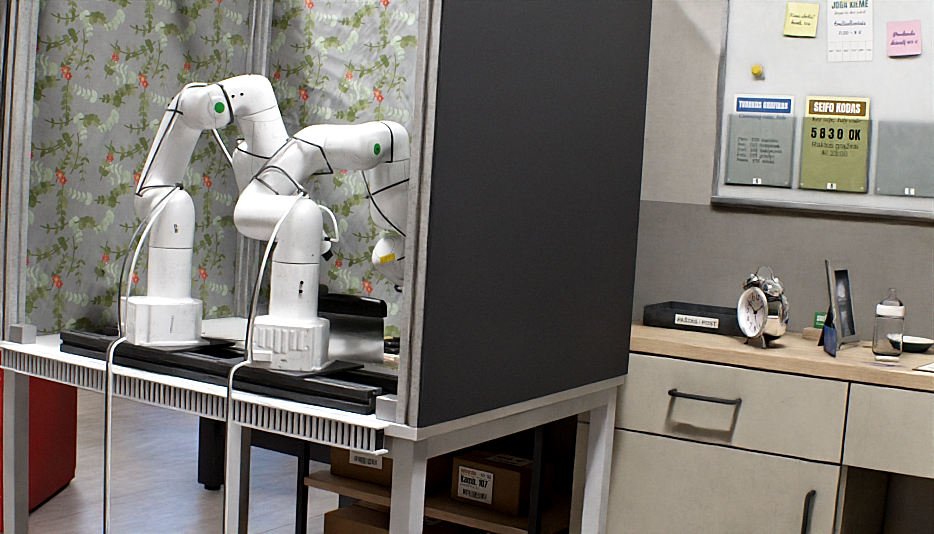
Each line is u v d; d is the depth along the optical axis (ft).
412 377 6.024
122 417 18.082
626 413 8.363
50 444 13.438
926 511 8.513
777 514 7.776
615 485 8.420
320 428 6.218
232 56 9.453
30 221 7.957
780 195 9.086
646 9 7.810
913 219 8.573
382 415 6.136
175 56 8.940
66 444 13.999
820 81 8.886
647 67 7.893
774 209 9.156
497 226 6.460
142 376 6.950
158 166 7.517
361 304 7.813
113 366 7.186
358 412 6.258
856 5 8.708
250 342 6.401
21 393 7.816
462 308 6.239
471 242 6.255
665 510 8.215
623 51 7.570
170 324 7.121
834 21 8.805
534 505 8.932
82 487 14.127
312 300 6.713
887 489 8.654
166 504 13.727
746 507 7.894
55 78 8.020
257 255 9.722
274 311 6.696
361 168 7.081
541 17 6.662
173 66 8.933
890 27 8.576
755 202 9.177
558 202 7.012
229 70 9.440
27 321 8.004
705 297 9.483
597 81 7.300
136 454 15.919
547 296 7.000
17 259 7.773
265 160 7.484
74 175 8.242
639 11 7.722
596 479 8.018
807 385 7.654
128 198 8.683
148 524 12.915
